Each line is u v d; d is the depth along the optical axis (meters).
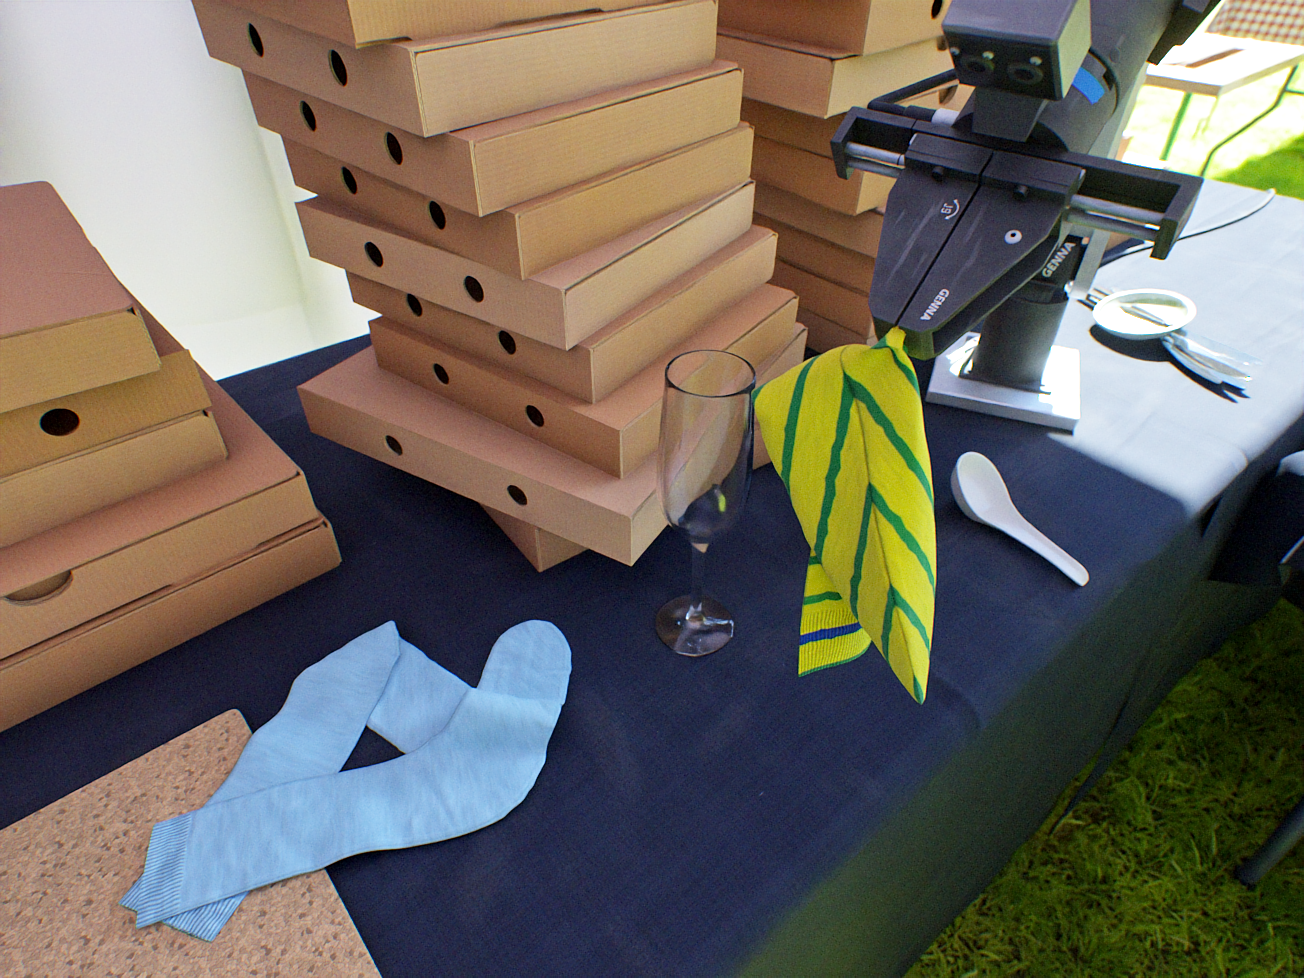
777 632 0.589
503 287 0.545
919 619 0.381
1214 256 1.116
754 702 0.541
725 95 0.615
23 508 0.513
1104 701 0.900
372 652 0.557
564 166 0.525
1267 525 0.843
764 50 0.695
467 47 0.461
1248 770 1.312
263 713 0.531
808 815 0.481
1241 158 3.767
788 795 0.490
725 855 0.461
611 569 0.636
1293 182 3.499
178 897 0.434
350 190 0.639
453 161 0.482
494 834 0.469
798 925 0.510
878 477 0.359
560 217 0.529
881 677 0.559
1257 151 3.848
